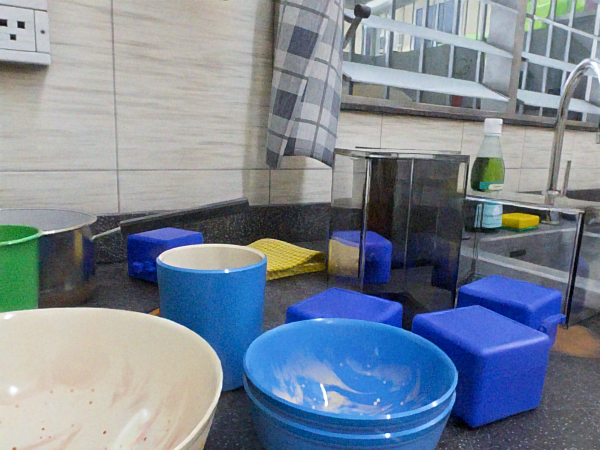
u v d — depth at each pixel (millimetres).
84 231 490
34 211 574
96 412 271
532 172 1256
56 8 591
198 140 728
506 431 309
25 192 611
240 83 749
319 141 694
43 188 622
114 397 275
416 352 287
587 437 305
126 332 281
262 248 718
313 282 617
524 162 1227
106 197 668
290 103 683
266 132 791
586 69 979
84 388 278
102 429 264
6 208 562
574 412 334
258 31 749
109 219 658
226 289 321
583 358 421
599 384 375
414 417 209
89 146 643
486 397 304
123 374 278
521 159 1217
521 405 323
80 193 648
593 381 380
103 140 652
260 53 758
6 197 600
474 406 304
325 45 680
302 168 845
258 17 745
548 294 412
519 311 387
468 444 294
